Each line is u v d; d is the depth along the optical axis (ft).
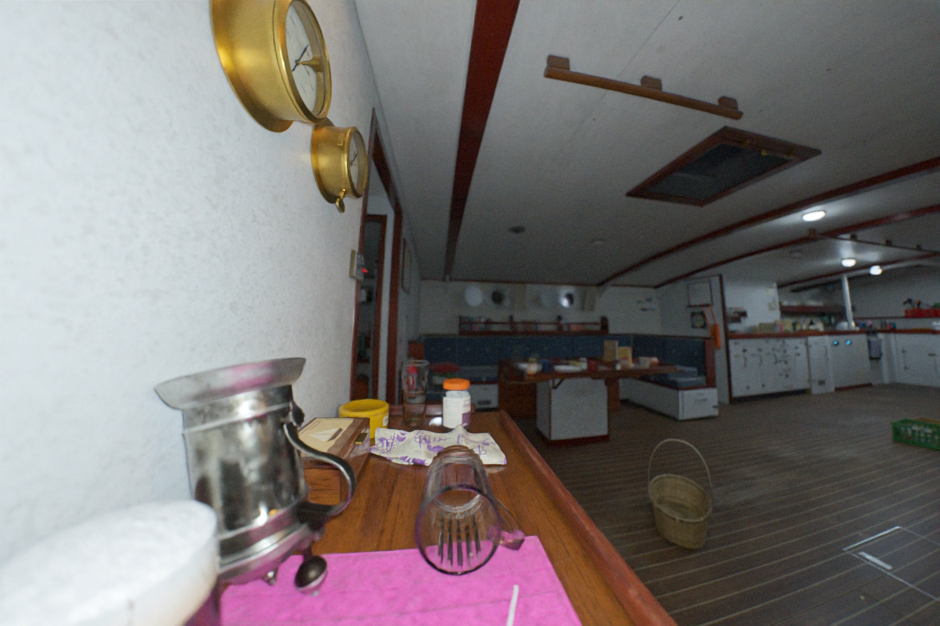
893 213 5.968
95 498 0.550
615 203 6.346
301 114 1.151
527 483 1.336
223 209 0.978
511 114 3.622
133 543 0.359
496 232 8.361
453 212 6.633
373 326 10.487
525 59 2.752
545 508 1.136
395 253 5.833
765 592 2.870
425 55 2.723
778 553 3.407
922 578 2.692
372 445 1.737
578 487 5.453
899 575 2.790
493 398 10.711
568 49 2.605
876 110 2.927
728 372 10.731
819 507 4.230
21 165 0.429
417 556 0.858
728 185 5.082
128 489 0.627
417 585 0.748
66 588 0.282
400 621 0.639
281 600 0.669
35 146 0.447
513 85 3.118
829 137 3.537
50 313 0.485
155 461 0.708
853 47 2.212
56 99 0.471
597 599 0.709
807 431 7.455
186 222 0.819
